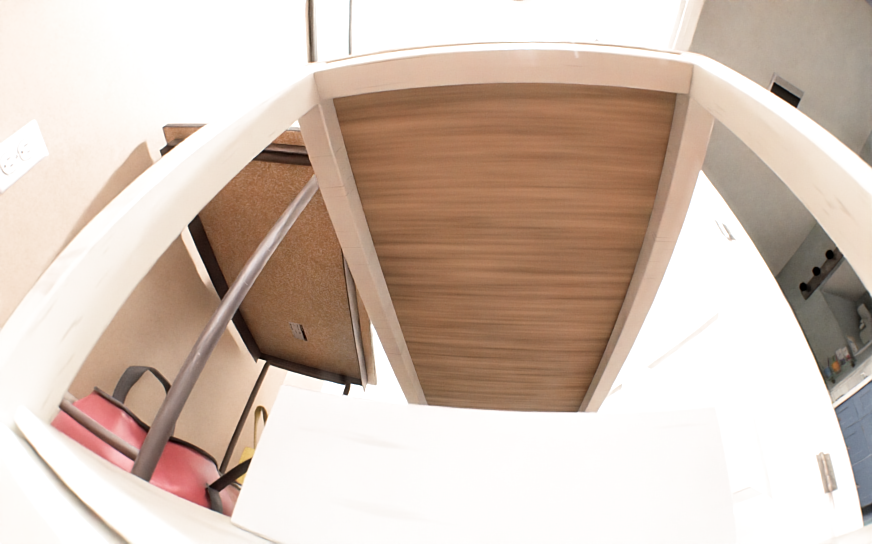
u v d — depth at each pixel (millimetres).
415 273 534
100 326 122
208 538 73
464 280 529
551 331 584
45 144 325
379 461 177
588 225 428
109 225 128
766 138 163
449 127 369
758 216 2257
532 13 1693
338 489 165
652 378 1003
